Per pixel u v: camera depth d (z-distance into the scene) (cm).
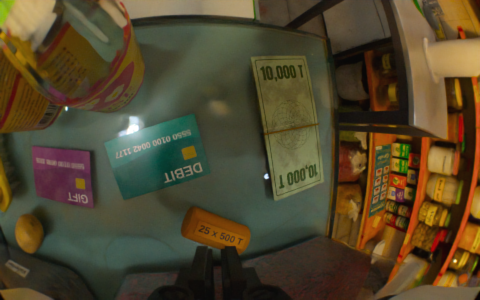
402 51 27.4
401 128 57.6
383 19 73.5
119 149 15.8
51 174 13.4
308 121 20.9
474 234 25.7
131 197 16.4
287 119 20.1
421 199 69.1
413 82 26.2
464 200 50.5
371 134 100.3
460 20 30.7
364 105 138.2
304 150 21.0
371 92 98.5
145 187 16.8
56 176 13.6
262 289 5.3
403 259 73.6
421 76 27.9
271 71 19.2
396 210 100.0
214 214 17.6
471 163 47.9
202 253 7.8
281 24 118.3
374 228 110.0
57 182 13.7
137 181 16.5
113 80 8.5
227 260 7.1
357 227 147.9
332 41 118.9
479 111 29.6
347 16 98.9
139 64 11.9
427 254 65.7
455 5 27.5
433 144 69.9
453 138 50.0
